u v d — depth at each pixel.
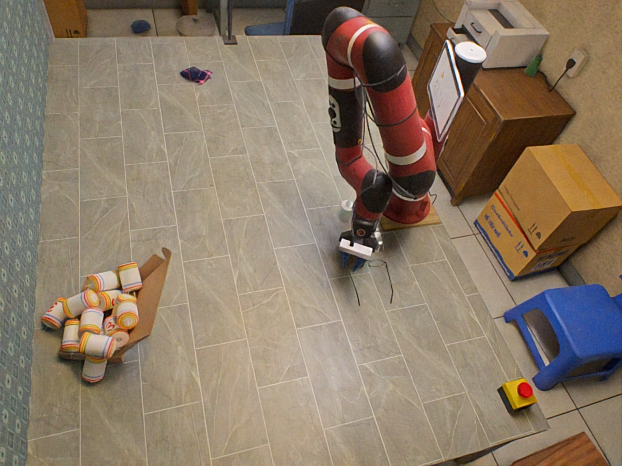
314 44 2.236
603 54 2.184
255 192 1.639
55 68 1.848
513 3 2.516
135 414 1.160
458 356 1.393
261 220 1.572
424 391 1.313
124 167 1.611
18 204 1.255
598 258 2.376
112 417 1.147
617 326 2.097
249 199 1.617
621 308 2.162
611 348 2.022
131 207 1.519
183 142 1.725
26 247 1.272
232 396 1.222
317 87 2.044
